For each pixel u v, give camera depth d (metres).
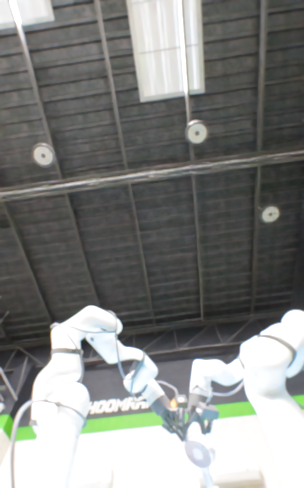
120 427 4.751
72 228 5.644
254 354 0.658
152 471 4.064
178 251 5.989
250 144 4.993
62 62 4.345
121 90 4.554
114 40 4.270
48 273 6.092
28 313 6.627
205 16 4.172
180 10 4.016
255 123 4.872
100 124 4.766
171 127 4.823
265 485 3.709
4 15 4.092
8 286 6.236
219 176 5.245
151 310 6.482
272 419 0.586
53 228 5.654
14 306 6.519
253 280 6.229
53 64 4.353
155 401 1.062
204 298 6.590
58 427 0.619
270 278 6.371
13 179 5.142
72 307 6.587
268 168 5.199
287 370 0.720
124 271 6.150
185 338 6.567
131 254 5.972
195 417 0.991
